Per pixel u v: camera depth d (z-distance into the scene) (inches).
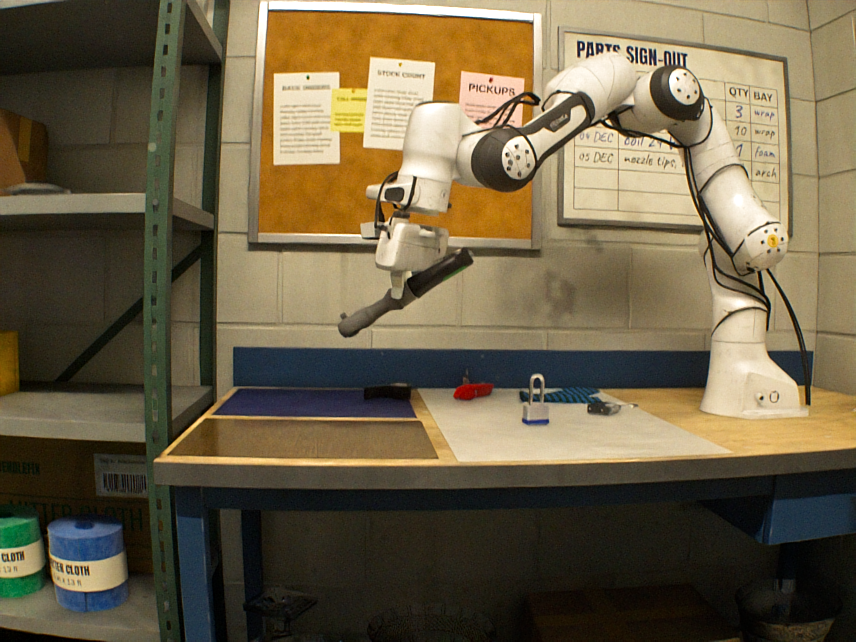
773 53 68.50
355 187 64.11
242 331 64.25
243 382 63.60
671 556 69.98
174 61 44.71
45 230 60.79
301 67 62.99
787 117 68.47
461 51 64.47
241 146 63.50
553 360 66.56
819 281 69.92
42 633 45.66
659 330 68.65
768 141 68.48
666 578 70.05
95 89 61.48
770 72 68.17
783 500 42.24
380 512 66.45
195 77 62.54
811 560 68.47
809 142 69.40
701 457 40.25
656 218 67.52
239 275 63.95
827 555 65.73
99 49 55.37
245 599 62.58
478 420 50.78
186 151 62.83
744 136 68.15
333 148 63.68
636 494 41.30
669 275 68.32
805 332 70.52
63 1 43.74
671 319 68.57
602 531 68.97
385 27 63.61
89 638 46.07
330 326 65.23
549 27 65.97
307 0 63.23
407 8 63.41
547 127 45.01
